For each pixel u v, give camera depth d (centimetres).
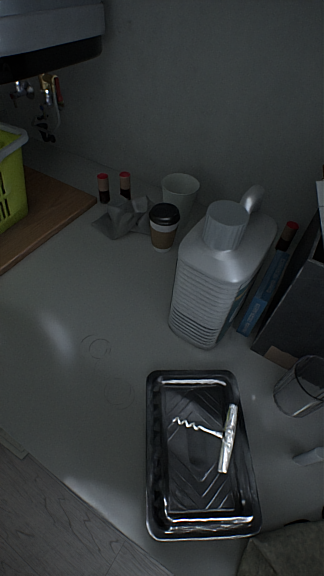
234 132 63.2
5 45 42.9
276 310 42.5
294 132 56.6
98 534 101.2
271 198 68.3
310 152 57.4
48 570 93.6
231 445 36.5
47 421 42.9
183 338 52.6
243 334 54.0
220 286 38.2
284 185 64.6
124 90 70.9
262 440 42.7
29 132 101.2
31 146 97.3
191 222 75.0
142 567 95.8
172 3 53.3
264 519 36.4
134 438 42.1
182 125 68.7
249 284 43.3
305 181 61.5
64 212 72.0
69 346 51.1
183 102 65.0
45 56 49.5
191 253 38.3
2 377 46.8
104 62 68.9
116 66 67.9
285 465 40.6
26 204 69.3
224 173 70.9
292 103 53.6
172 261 65.7
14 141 55.5
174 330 52.9
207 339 49.0
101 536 100.9
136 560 97.0
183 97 64.2
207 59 56.6
